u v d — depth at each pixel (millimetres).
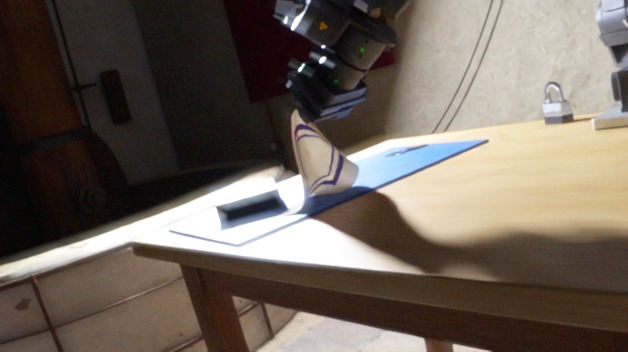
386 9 580
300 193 839
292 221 656
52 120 2291
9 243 2412
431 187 666
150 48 4256
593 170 547
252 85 3302
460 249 420
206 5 3517
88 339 1524
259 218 724
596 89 1897
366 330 1818
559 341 382
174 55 4009
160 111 4384
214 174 3151
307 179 714
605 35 746
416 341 1656
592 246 355
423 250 440
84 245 1564
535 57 2032
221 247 628
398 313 502
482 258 389
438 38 2324
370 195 711
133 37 4240
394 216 573
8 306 1438
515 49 2082
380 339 1732
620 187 466
